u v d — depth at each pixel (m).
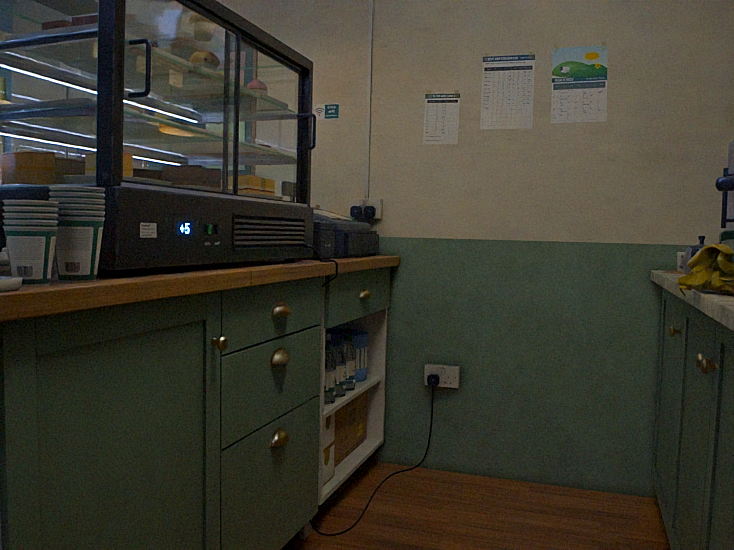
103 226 1.172
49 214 0.977
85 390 1.085
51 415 1.014
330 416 2.304
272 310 1.719
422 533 2.174
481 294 2.679
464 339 2.711
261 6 2.944
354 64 2.811
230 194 1.571
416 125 2.734
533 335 2.617
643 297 2.473
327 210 2.885
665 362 2.284
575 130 2.525
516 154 2.604
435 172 2.717
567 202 2.549
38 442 0.990
